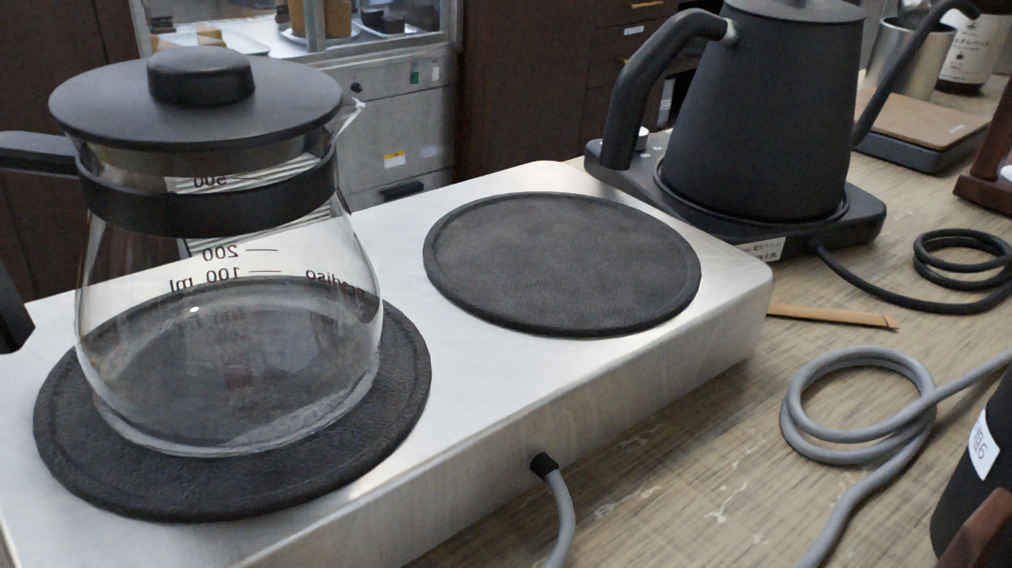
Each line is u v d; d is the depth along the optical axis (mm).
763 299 403
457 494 297
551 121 2472
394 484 270
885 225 599
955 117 742
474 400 307
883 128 704
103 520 247
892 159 706
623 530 329
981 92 920
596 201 463
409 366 319
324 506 257
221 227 232
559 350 339
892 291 515
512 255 403
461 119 2328
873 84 842
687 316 368
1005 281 535
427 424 293
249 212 233
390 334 337
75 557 235
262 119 230
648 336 352
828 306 494
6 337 280
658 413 395
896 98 784
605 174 611
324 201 256
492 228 428
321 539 256
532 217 442
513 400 308
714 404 404
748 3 501
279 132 224
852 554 327
